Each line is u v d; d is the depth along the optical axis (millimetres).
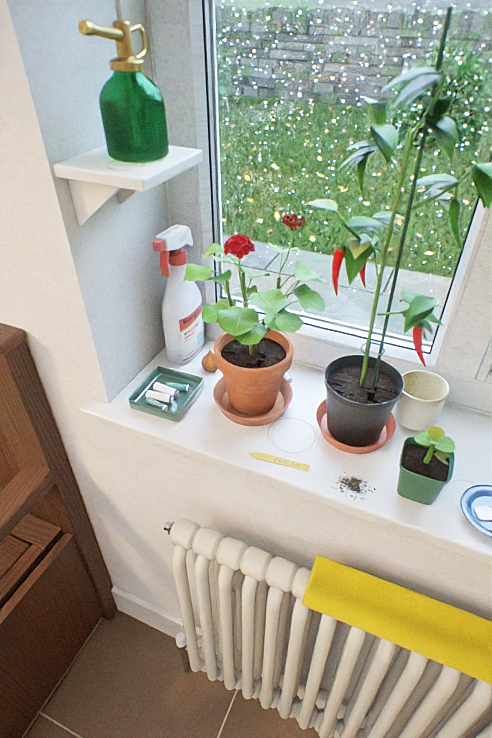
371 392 718
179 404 828
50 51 548
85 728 1212
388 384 733
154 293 882
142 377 891
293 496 774
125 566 1253
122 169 575
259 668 1134
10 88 545
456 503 677
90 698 1262
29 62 527
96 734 1202
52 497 1052
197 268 666
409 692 750
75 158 609
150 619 1368
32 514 1219
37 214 642
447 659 658
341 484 701
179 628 1313
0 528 883
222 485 841
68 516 1078
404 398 752
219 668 1159
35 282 727
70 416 918
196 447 756
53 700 1258
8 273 741
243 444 761
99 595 1314
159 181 577
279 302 619
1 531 884
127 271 788
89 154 624
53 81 561
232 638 947
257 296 622
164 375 889
